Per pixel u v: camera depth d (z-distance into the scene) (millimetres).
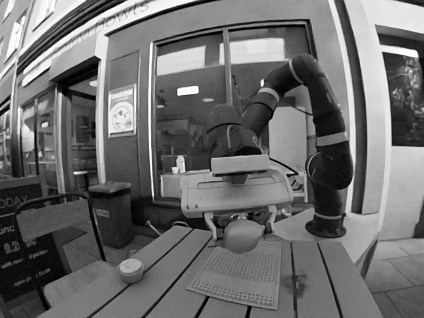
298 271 349
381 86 1079
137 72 1748
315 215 739
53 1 2396
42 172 3271
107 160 1975
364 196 1223
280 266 379
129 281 324
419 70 1038
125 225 1706
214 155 338
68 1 2088
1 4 3888
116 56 1822
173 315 250
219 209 280
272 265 383
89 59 1746
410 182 1203
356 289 249
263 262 399
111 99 1881
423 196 1153
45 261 757
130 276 321
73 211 699
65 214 665
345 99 1235
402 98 1159
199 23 1509
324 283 292
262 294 291
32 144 3300
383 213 1207
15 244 638
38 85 2427
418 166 1159
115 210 1566
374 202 1197
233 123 359
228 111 378
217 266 396
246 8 1364
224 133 346
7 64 3072
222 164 257
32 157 3313
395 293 691
